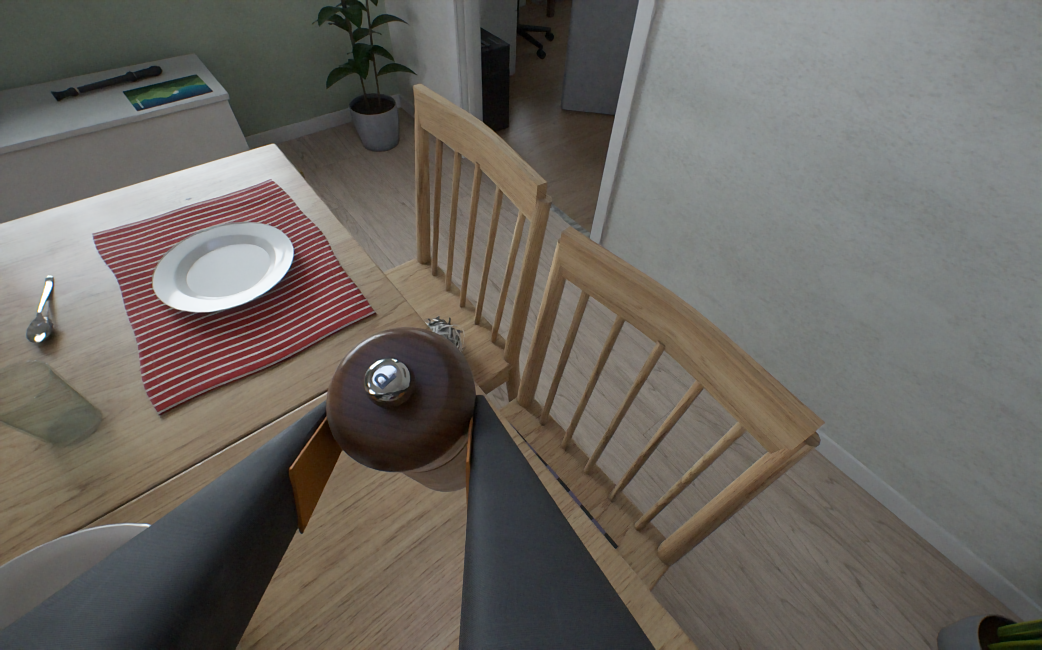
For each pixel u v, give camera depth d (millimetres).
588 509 796
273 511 113
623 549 759
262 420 553
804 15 905
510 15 2465
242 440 536
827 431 1335
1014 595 1118
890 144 896
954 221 875
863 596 1144
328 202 1973
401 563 466
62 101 1502
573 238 604
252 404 565
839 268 1086
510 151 725
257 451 127
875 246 1003
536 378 849
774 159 1084
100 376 576
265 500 111
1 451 511
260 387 580
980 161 806
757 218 1190
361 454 136
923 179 881
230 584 94
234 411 558
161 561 89
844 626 1101
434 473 187
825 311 1165
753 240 1229
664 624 447
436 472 186
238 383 582
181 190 812
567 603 82
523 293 827
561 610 80
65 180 1479
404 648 423
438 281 1111
